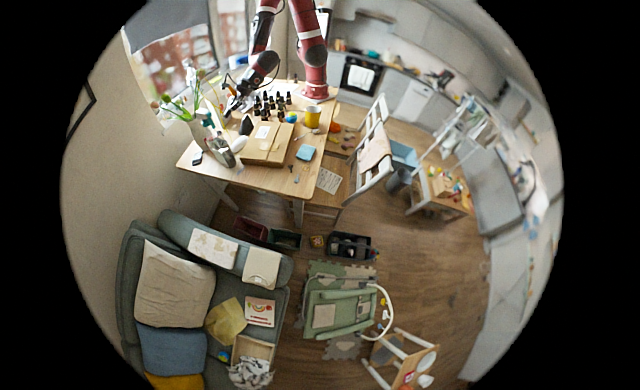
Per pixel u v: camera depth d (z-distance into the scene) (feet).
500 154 3.118
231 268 1.598
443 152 4.309
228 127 2.200
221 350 1.225
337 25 4.326
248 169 1.817
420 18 2.028
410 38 3.292
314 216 4.136
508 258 2.192
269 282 1.484
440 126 6.303
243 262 1.668
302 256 3.593
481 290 2.745
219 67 2.685
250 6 1.857
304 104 2.659
